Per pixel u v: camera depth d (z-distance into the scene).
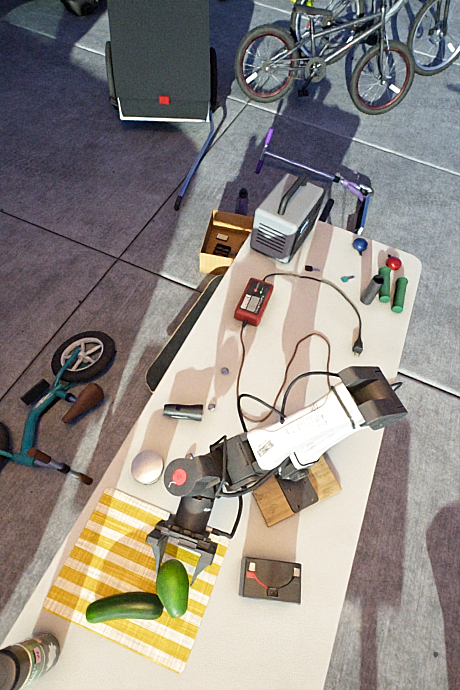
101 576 0.792
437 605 1.483
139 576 0.799
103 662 0.725
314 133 3.019
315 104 3.238
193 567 0.817
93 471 1.600
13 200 2.330
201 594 0.794
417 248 2.478
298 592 0.739
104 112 2.877
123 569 0.802
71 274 2.096
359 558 1.538
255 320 1.113
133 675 0.721
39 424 1.675
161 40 2.349
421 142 3.110
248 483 0.645
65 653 0.726
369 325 1.188
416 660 1.389
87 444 1.653
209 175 2.634
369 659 1.377
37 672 0.625
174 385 1.022
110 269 2.148
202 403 1.005
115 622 0.757
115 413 1.733
